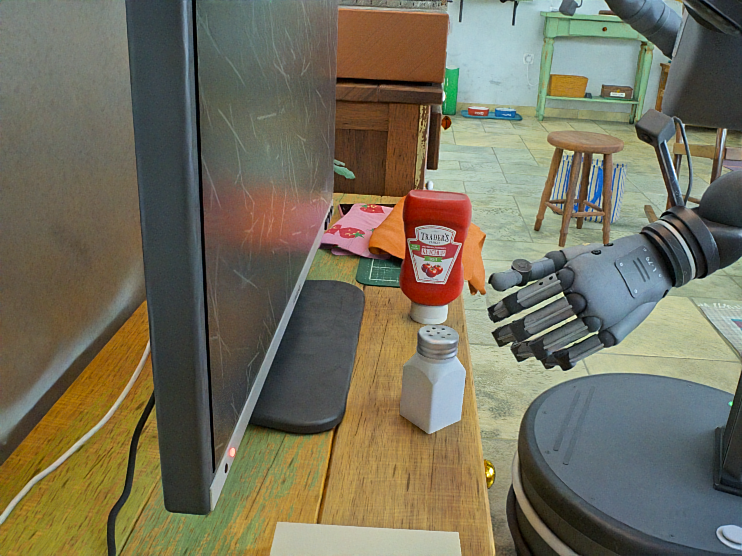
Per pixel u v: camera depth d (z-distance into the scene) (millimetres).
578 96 5617
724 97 864
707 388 1360
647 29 1361
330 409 703
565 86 5580
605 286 570
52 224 736
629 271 580
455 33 5734
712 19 729
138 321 896
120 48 873
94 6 793
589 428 1219
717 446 1170
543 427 1216
